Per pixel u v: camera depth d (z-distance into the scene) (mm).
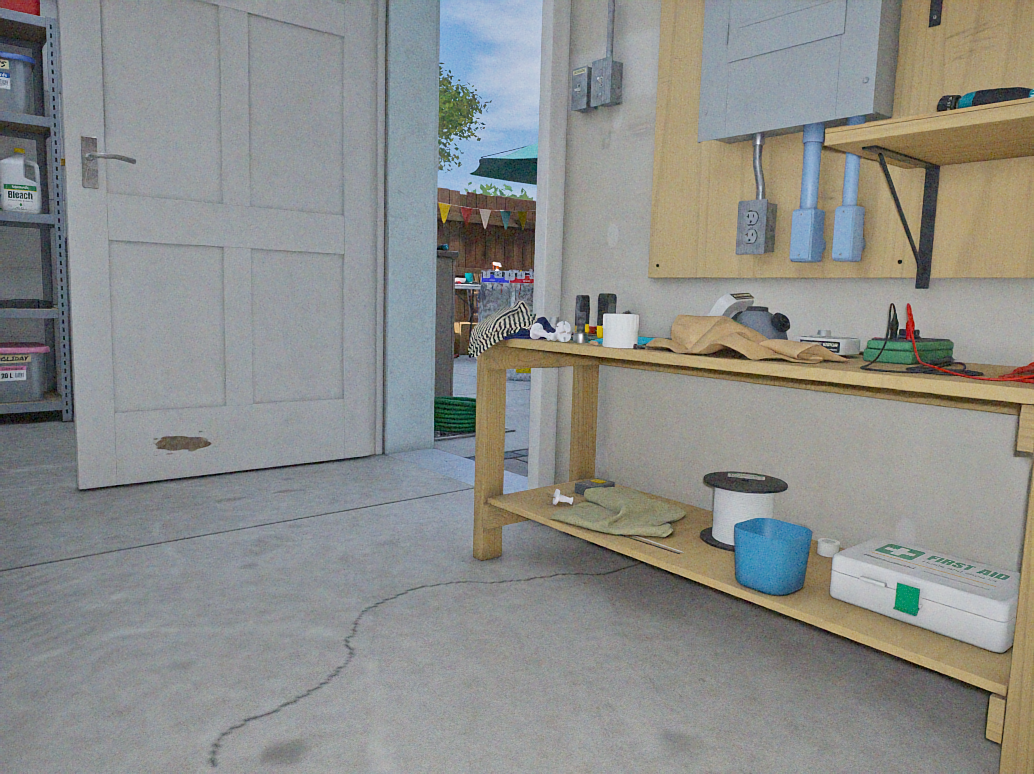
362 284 2847
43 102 3653
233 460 2622
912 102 1396
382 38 2824
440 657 1344
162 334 2449
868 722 1175
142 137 2351
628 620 1522
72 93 2214
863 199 1476
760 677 1306
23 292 3805
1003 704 971
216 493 2371
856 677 1316
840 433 1556
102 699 1177
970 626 1090
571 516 1617
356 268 2825
